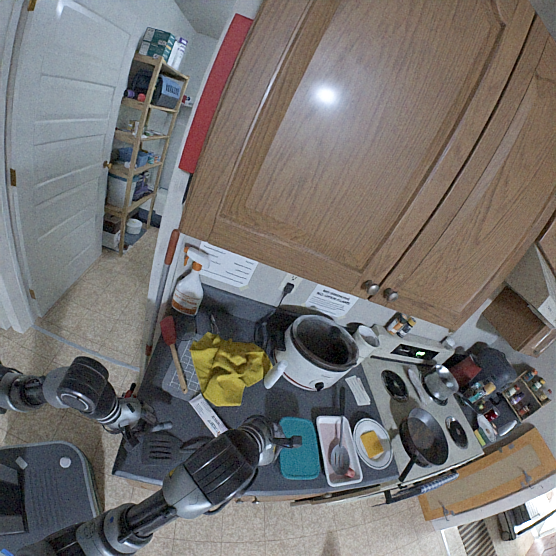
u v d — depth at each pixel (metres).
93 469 0.725
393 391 0.876
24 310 1.021
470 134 0.300
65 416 0.849
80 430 0.840
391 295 0.448
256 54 0.251
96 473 0.717
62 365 1.051
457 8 0.193
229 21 0.420
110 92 1.141
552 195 0.355
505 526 0.754
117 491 0.698
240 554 0.646
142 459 0.371
